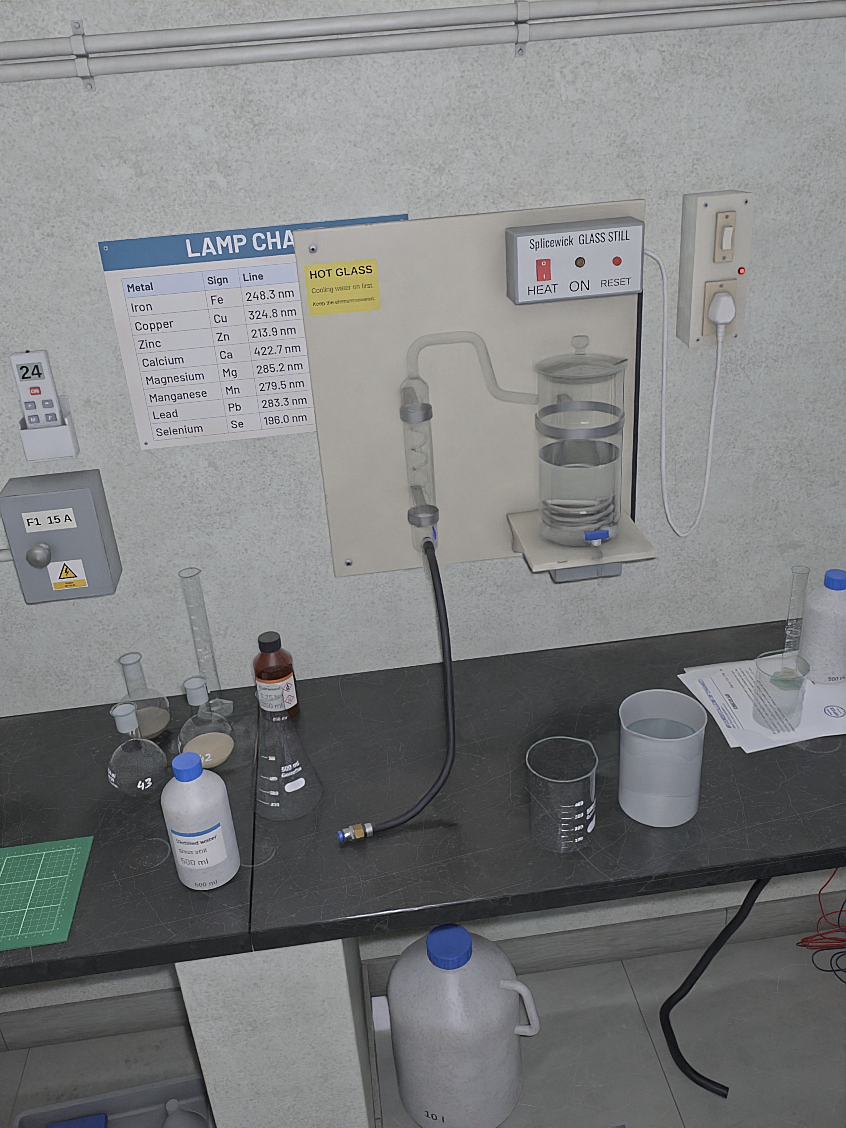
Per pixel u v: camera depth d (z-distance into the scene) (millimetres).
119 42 1183
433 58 1251
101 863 1280
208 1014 1255
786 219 1394
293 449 1461
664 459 1462
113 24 1193
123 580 1523
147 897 1221
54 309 1333
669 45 1276
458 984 1622
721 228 1320
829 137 1351
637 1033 1870
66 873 1265
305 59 1234
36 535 1388
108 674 1594
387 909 1175
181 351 1374
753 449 1549
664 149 1333
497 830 1283
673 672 1579
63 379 1376
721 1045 1835
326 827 1311
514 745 1440
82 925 1187
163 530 1494
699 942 2025
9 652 1556
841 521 1627
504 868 1221
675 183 1354
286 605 1576
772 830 1247
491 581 1600
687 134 1327
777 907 2006
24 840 1331
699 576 1643
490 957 1684
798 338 1476
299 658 1623
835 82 1320
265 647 1484
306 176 1295
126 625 1559
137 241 1303
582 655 1643
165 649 1586
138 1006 1919
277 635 1496
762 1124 1695
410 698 1566
